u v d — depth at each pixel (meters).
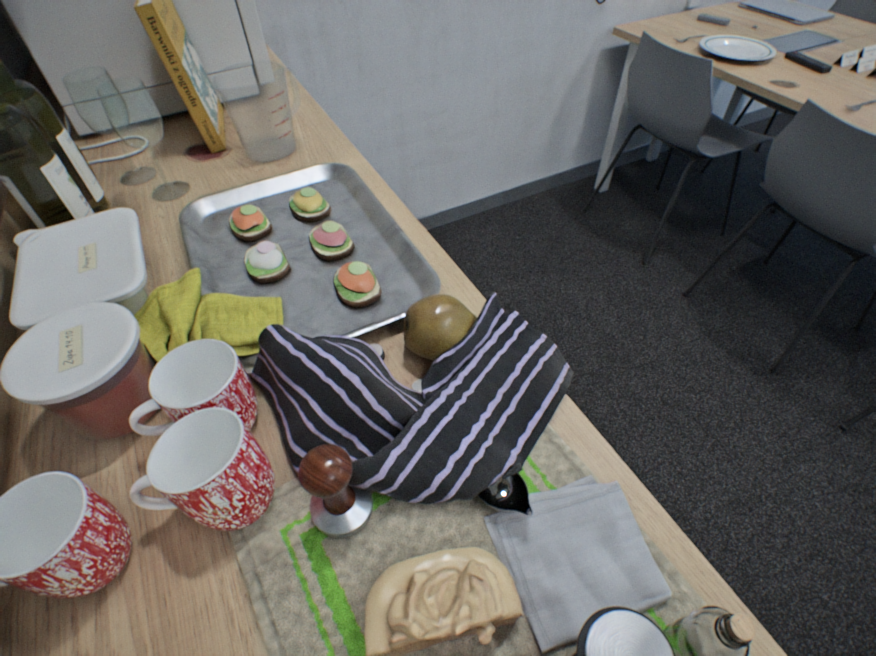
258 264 0.668
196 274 0.601
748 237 2.154
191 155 0.931
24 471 0.490
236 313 0.607
